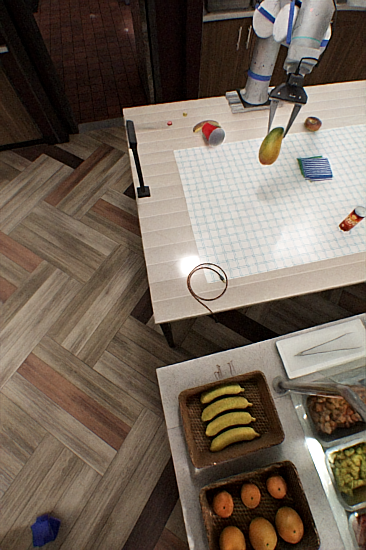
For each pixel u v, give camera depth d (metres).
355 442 0.795
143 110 1.396
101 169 2.436
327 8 0.716
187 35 2.015
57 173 2.415
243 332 1.802
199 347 1.759
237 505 0.734
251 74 1.269
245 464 0.778
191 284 0.972
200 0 1.836
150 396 1.631
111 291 1.925
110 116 2.760
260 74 1.244
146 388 1.650
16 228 2.156
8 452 1.499
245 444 0.774
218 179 1.188
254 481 0.757
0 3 1.564
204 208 1.118
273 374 0.887
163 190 1.160
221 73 2.400
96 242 2.101
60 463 1.479
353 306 1.882
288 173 1.207
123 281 1.959
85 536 1.343
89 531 1.352
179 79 2.412
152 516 1.381
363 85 1.507
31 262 2.023
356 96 1.461
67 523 1.365
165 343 1.770
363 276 0.988
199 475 0.767
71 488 1.430
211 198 1.141
